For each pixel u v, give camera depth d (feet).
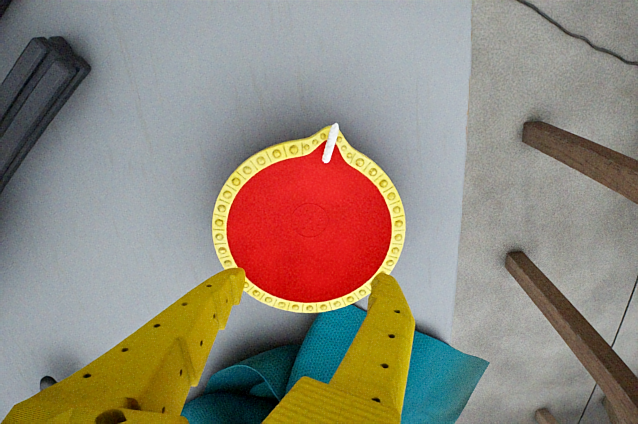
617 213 3.542
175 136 0.536
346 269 0.585
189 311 0.306
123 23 0.462
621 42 2.787
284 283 0.581
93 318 0.679
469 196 3.363
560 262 3.771
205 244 0.620
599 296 4.036
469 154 3.180
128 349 0.261
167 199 0.579
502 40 2.766
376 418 0.174
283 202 0.557
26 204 0.567
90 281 0.641
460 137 0.561
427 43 0.498
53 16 0.448
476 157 3.196
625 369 2.248
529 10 2.668
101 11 0.452
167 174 0.561
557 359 4.472
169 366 0.260
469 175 3.269
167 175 0.562
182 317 0.299
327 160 0.478
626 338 4.419
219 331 0.707
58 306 0.663
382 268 0.554
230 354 0.736
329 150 0.460
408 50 0.501
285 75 0.507
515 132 3.111
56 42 0.441
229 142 0.545
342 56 0.500
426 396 0.785
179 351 0.277
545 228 3.567
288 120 0.535
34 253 0.609
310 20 0.477
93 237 0.602
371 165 0.480
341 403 0.182
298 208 0.571
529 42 2.778
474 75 2.881
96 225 0.592
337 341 0.678
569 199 3.436
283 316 0.699
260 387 0.727
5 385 0.762
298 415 0.170
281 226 0.577
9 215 0.573
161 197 0.577
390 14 0.479
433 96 0.531
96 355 0.723
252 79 0.507
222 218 0.502
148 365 0.245
